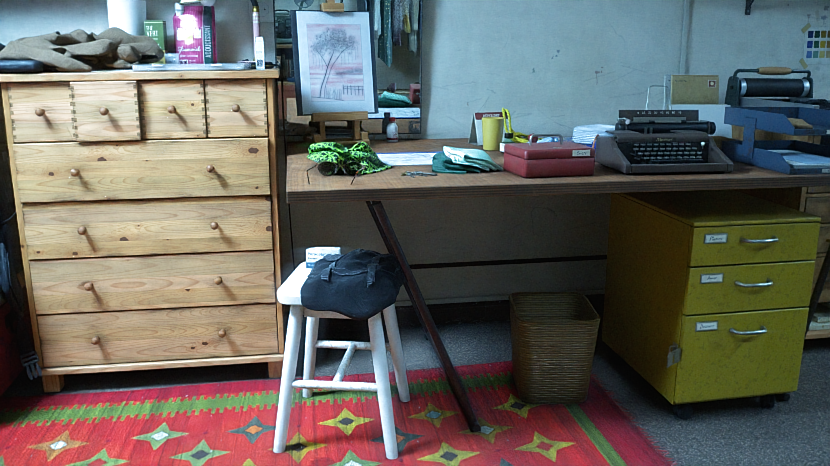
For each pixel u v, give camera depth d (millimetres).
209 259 2241
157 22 2337
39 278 2163
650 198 2235
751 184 1858
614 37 2722
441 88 2652
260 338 2333
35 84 2034
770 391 2085
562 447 1957
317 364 2495
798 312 2038
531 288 2903
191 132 2141
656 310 2132
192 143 2139
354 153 1908
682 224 1969
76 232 2147
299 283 1924
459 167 1904
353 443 1979
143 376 2390
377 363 1877
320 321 2767
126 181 2130
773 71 2702
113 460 1879
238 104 2150
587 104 2765
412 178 1821
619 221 2357
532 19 2651
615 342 2421
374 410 2165
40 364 2228
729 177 1852
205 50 2390
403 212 2737
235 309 2296
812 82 2736
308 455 1916
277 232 2263
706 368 2026
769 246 1969
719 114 2275
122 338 2254
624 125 2065
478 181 1780
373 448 1954
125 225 2168
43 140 2073
